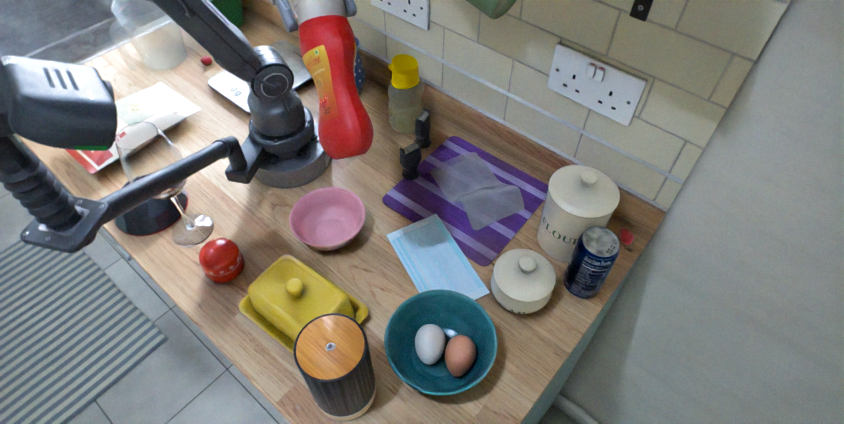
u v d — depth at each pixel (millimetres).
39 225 487
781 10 560
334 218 890
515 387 711
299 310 717
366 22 1060
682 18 636
